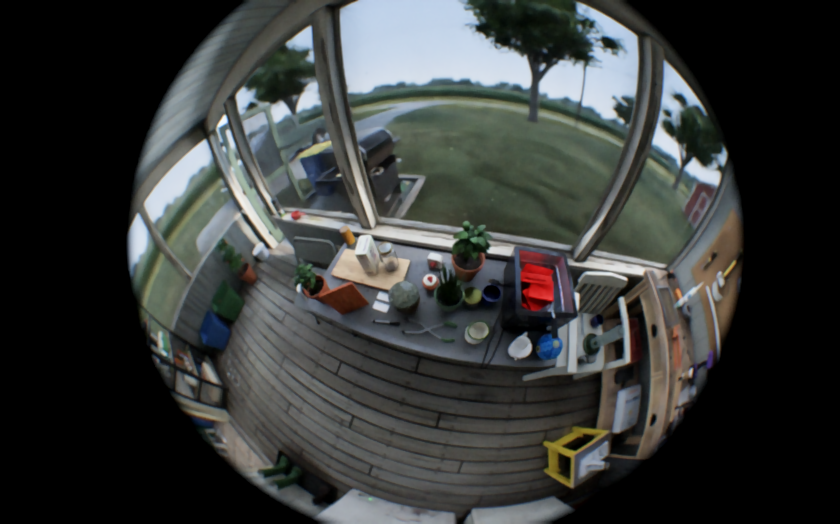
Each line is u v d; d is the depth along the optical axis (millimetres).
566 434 533
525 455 501
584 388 796
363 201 916
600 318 830
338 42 332
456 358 609
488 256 940
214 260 1082
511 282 680
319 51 323
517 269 658
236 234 1458
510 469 424
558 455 351
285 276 1711
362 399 930
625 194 472
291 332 1251
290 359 1057
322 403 838
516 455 523
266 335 1162
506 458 521
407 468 506
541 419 720
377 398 950
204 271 898
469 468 497
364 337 1308
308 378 972
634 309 893
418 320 729
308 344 1199
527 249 725
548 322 548
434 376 1095
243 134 689
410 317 739
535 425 694
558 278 665
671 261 569
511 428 723
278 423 530
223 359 728
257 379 783
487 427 764
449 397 970
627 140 355
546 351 508
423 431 771
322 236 1268
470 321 717
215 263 1098
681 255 454
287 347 1134
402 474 454
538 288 669
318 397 869
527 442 594
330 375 1035
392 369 1130
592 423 504
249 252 1715
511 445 607
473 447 647
